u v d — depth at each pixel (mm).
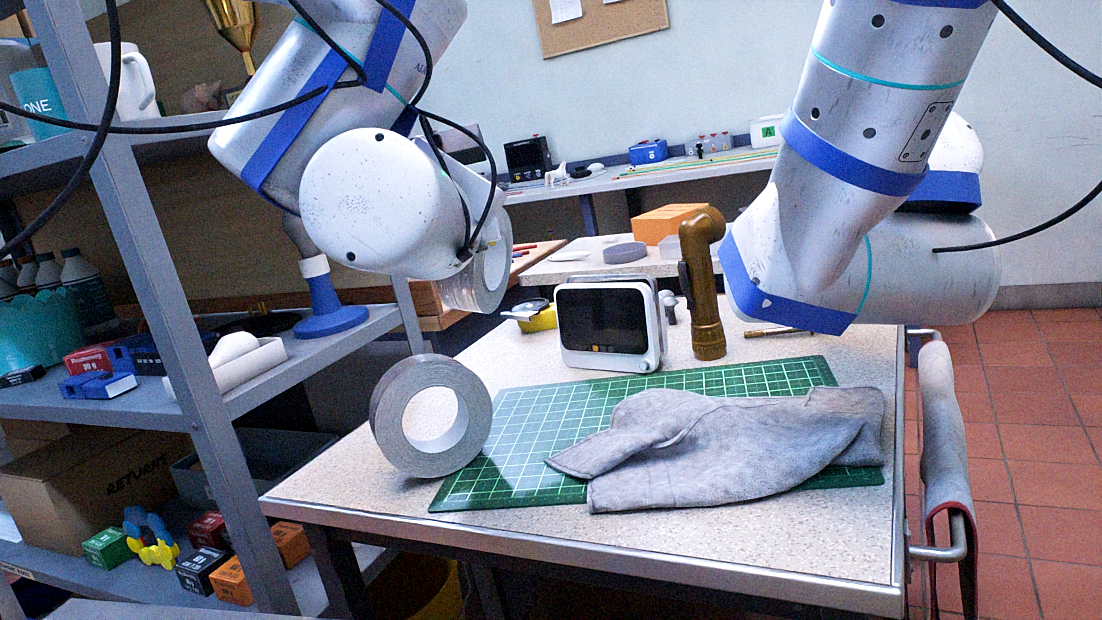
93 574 1183
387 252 449
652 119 3049
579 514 650
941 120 453
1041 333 2418
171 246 1421
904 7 401
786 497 610
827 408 726
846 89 445
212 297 1416
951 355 2393
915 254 547
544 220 3475
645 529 607
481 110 3426
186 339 800
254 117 446
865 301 553
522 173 3326
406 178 447
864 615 529
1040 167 2468
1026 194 2515
